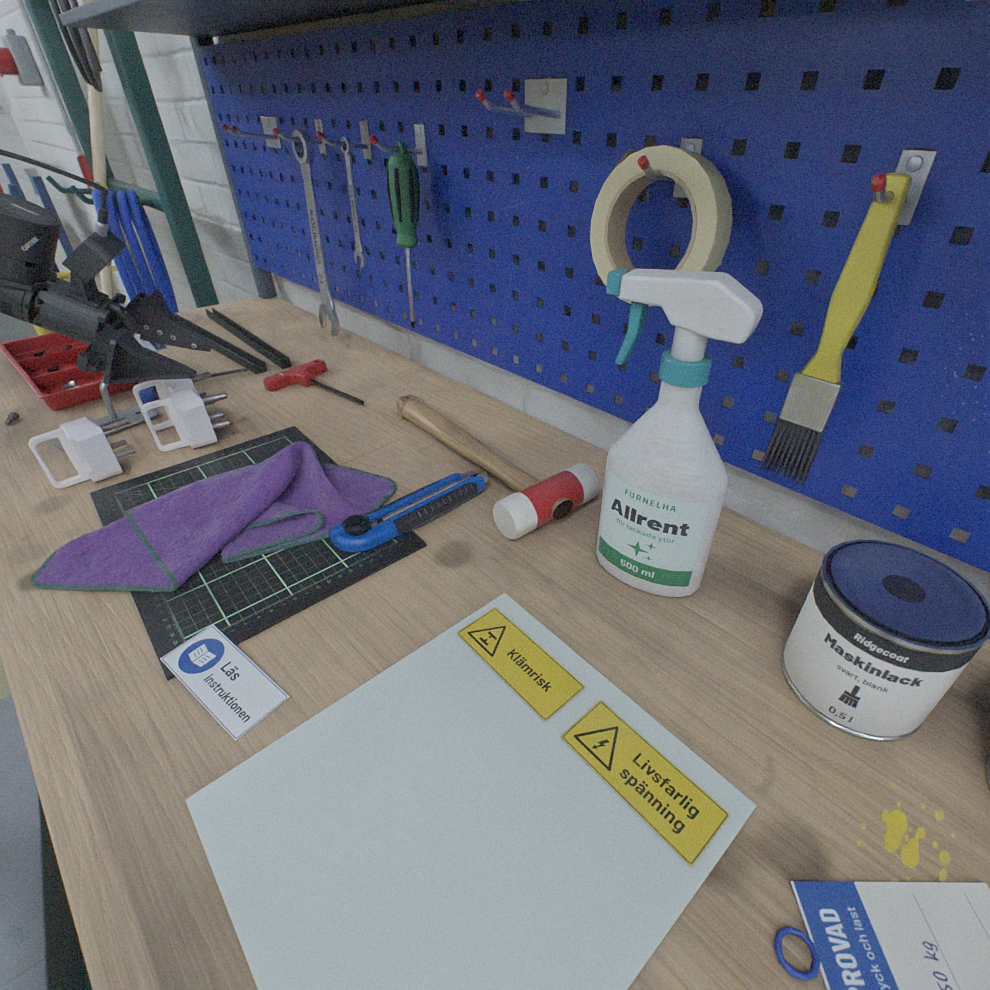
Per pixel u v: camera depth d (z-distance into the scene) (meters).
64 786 0.329
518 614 0.440
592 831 0.310
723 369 0.467
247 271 1.242
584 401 0.599
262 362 0.826
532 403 0.732
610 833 0.309
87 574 0.470
